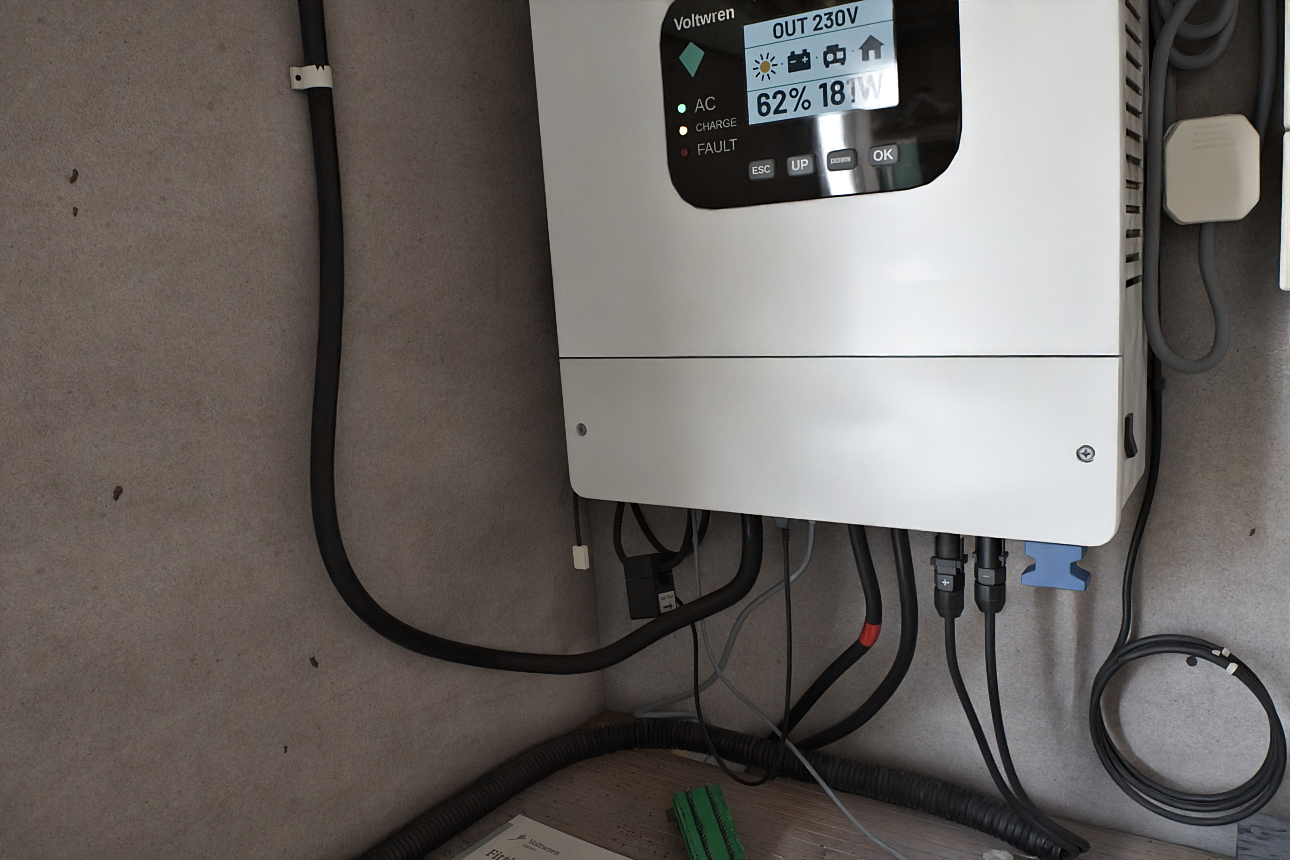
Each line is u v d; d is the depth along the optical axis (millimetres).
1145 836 653
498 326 770
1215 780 619
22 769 485
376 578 679
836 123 515
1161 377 590
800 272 545
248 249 583
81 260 501
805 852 667
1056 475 487
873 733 759
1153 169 530
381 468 678
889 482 539
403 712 704
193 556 563
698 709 738
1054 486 488
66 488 500
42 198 483
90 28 497
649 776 784
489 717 782
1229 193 517
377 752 685
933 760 734
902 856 646
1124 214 455
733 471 595
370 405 668
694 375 598
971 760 716
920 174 495
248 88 577
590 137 608
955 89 477
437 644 673
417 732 716
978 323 495
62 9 484
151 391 537
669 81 567
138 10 518
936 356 516
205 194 558
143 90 523
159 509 544
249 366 588
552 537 838
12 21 465
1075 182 456
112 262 515
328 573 609
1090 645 651
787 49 522
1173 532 607
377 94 659
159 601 546
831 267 534
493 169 758
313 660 635
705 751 794
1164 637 599
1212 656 572
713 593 694
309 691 635
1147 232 538
